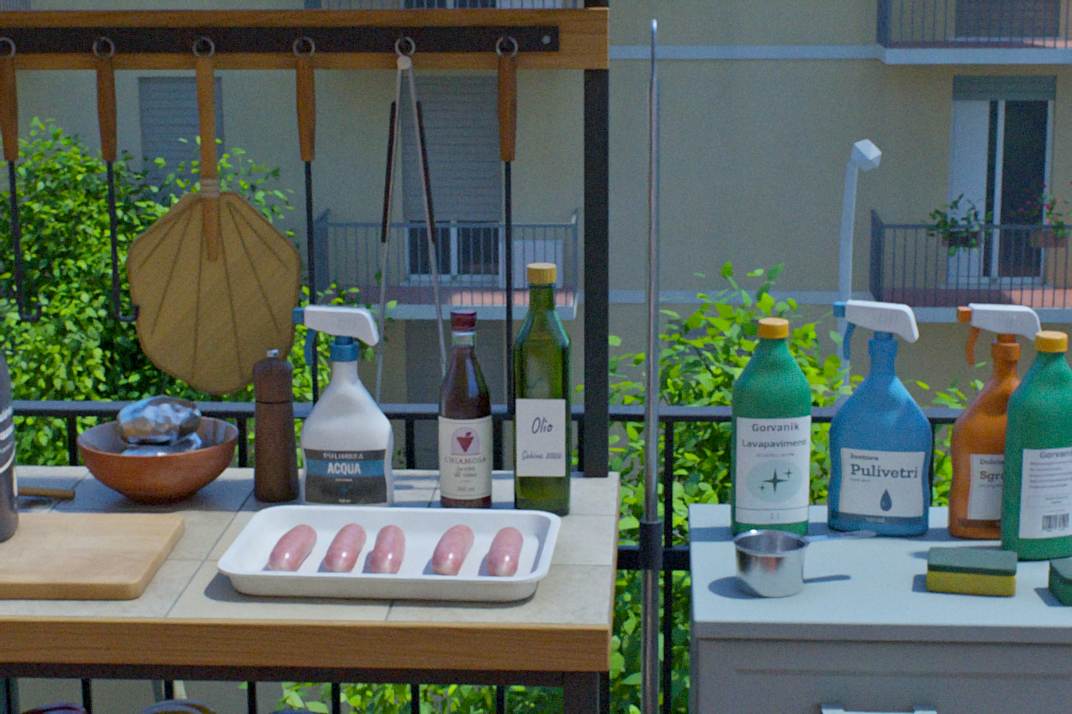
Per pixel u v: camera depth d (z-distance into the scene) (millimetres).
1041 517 2292
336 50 2395
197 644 2017
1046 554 2304
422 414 2595
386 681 2049
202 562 2200
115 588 2073
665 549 2634
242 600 2075
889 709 2154
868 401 2378
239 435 2643
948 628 2114
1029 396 2270
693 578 2258
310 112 2378
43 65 2424
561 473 2334
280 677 2055
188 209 2424
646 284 2543
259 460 2408
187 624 2013
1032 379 2275
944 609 2153
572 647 1993
